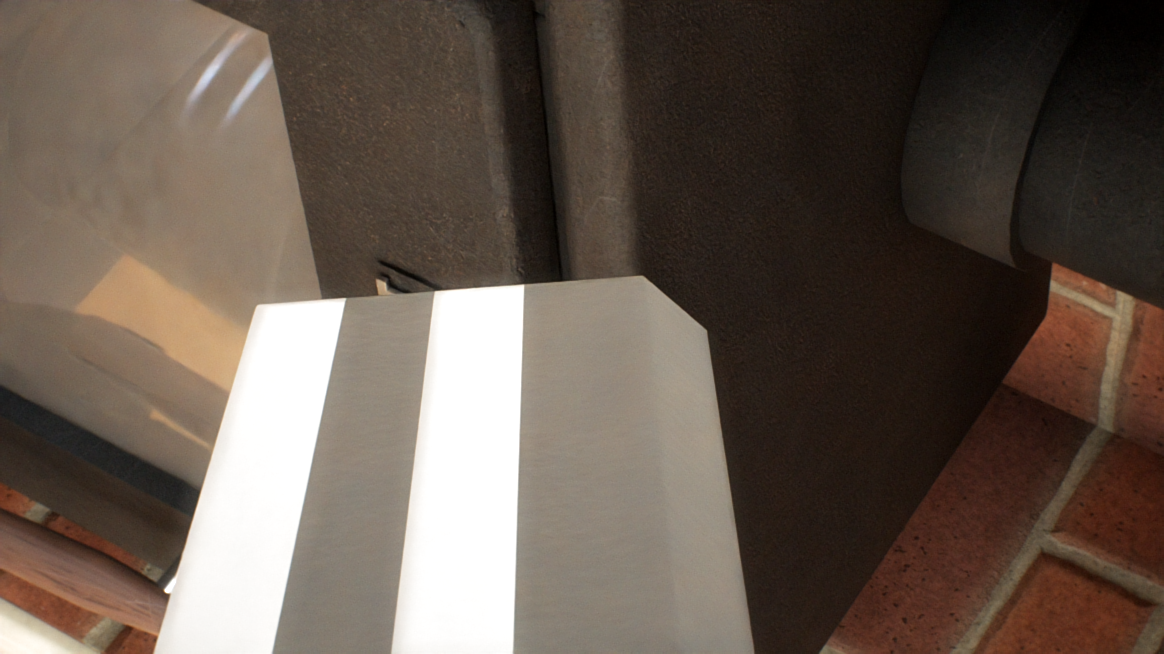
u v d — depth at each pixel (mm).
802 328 1032
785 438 1067
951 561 1452
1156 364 1433
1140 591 1435
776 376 1028
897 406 1179
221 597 75
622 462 82
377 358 91
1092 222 1029
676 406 87
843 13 937
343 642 72
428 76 845
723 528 81
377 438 85
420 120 865
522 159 867
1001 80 1020
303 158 920
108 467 1196
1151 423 1470
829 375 1082
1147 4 1021
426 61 840
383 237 927
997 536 1459
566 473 81
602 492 80
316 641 72
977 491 1477
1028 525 1462
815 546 1158
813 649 1218
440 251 913
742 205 928
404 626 73
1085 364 1466
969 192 1043
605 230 858
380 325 94
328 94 884
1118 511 1465
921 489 1265
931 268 1141
